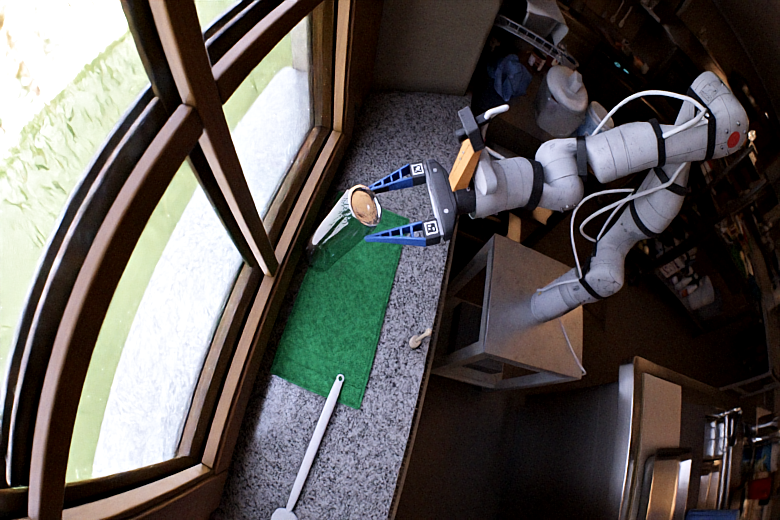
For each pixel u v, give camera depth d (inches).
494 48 41.55
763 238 80.83
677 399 24.93
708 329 69.60
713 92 7.97
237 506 15.80
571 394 40.54
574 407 38.67
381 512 17.78
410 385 21.80
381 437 19.96
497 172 15.25
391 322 23.38
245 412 18.62
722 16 43.42
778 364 44.72
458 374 49.04
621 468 21.86
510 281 33.32
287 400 19.65
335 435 19.41
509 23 29.45
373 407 20.69
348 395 20.53
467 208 16.02
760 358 74.00
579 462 32.70
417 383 21.96
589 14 83.51
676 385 25.68
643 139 11.64
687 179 12.90
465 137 12.42
